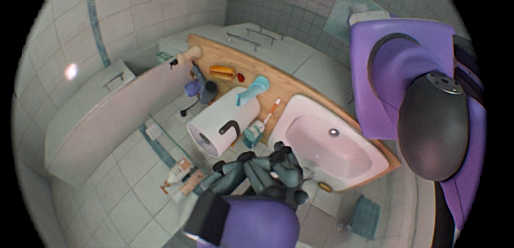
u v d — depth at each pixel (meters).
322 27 0.855
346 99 0.494
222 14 1.217
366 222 0.491
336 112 0.429
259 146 0.810
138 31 0.653
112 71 0.543
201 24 1.108
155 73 0.646
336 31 0.801
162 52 0.843
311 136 0.701
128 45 0.653
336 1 0.630
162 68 0.669
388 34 0.125
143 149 0.656
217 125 0.484
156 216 0.474
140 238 0.375
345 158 0.628
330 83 0.541
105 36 0.444
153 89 0.695
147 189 0.539
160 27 0.790
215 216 0.068
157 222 0.458
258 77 0.529
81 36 0.271
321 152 0.670
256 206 0.078
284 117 0.567
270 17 1.043
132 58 0.710
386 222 0.494
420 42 0.078
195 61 0.708
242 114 0.557
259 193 0.095
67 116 0.298
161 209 0.504
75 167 0.320
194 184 0.556
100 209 0.363
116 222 0.369
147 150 0.660
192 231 0.055
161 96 0.781
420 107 0.054
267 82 0.521
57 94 0.253
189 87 0.767
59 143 0.211
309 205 0.633
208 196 0.075
